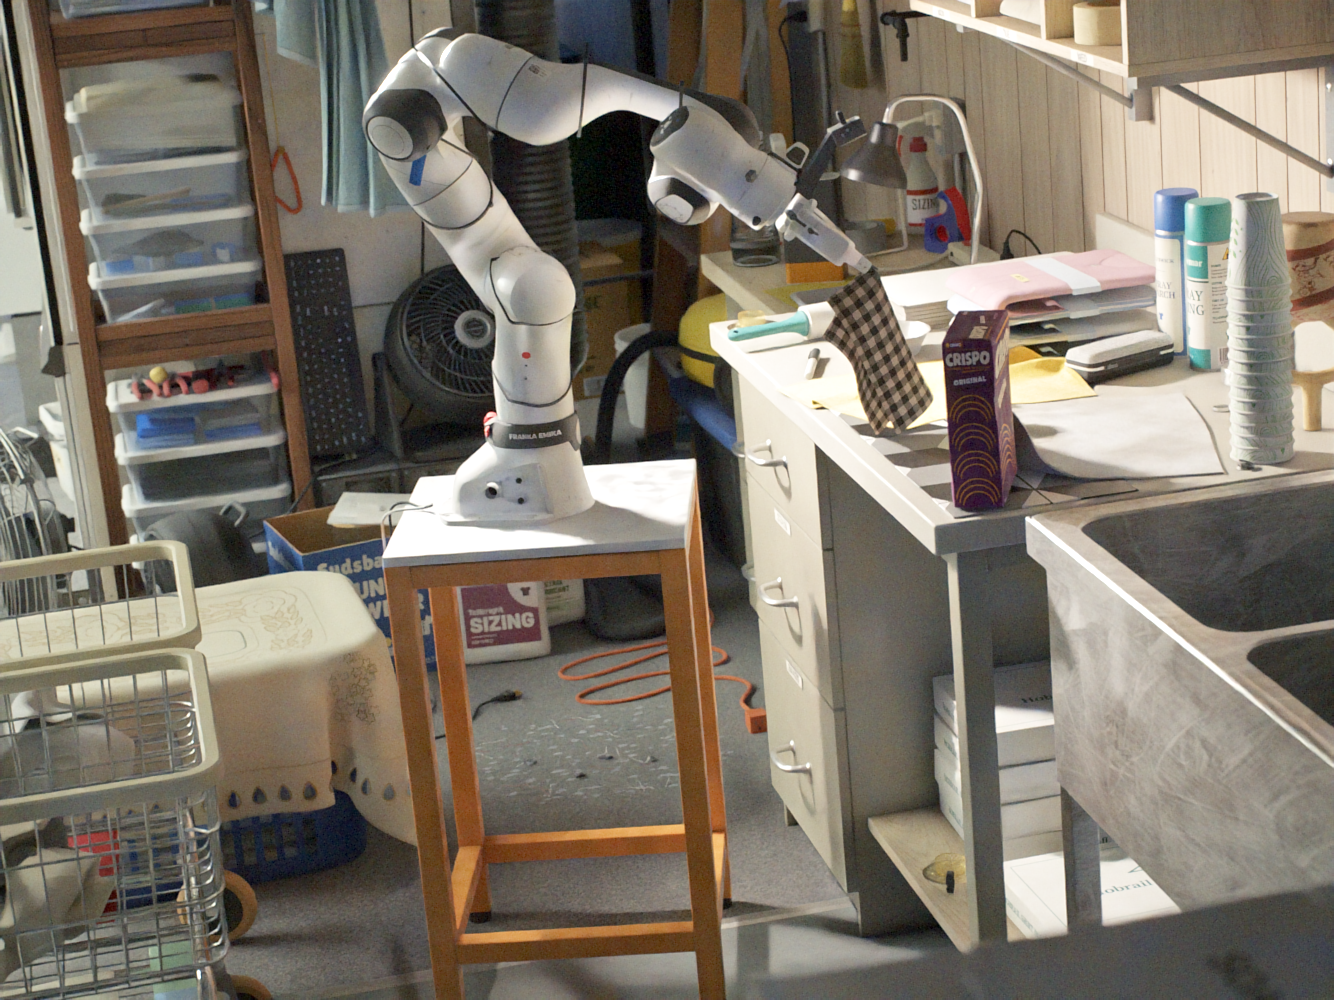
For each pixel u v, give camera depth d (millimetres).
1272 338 3320
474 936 3954
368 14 5069
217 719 4360
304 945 4285
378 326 5861
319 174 5748
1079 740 3126
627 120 8479
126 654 3672
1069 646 3113
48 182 5631
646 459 6754
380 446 5803
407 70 3618
